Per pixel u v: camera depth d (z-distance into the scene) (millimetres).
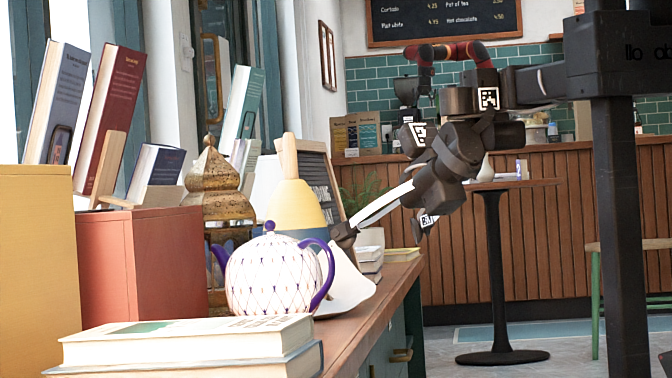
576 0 9535
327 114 8515
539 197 7433
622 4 1634
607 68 1604
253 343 1430
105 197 2240
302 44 7216
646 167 7375
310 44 7852
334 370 1574
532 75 1835
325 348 1800
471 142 1883
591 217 7405
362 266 2920
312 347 1535
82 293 1848
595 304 5729
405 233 7508
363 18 9809
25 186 1564
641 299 1631
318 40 8285
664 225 7365
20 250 1538
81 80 2044
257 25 6497
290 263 1953
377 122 7681
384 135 9780
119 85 2223
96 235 1847
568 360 5773
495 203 5915
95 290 1847
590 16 1607
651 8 1660
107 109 2193
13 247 1520
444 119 9367
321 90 8266
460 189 1927
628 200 1629
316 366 1550
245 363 1395
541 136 9300
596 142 1646
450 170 1896
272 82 7129
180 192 2801
